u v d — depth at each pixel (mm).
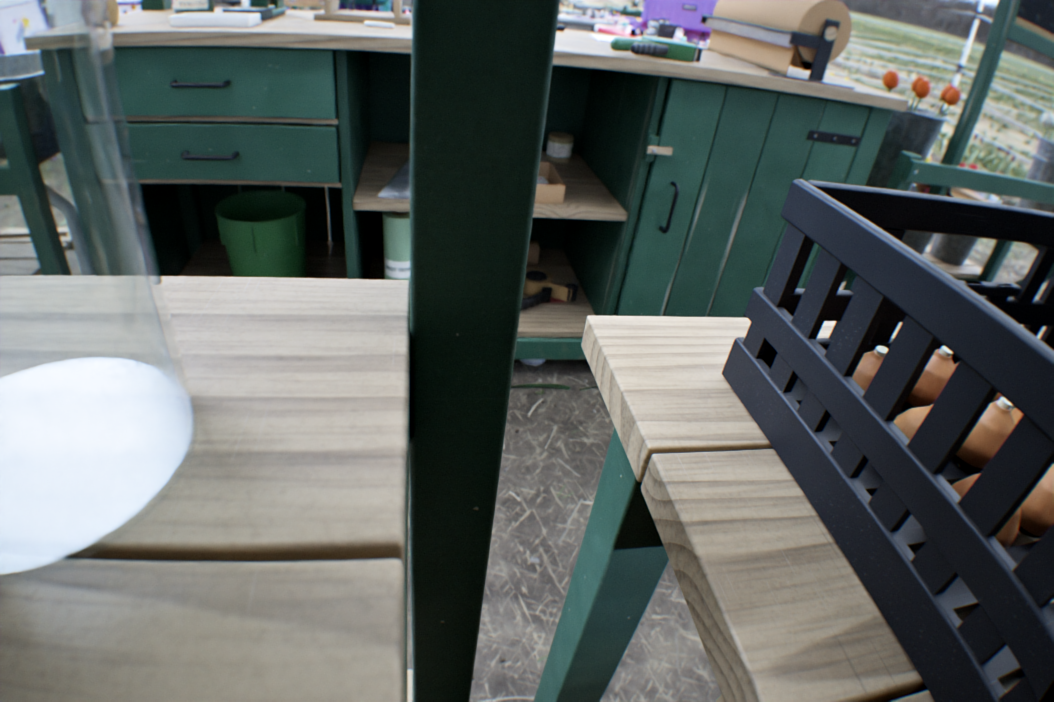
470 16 159
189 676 105
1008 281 2773
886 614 211
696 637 1029
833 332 341
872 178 1589
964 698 167
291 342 204
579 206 1454
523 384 1608
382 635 118
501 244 202
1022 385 160
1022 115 11352
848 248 242
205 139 1170
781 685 189
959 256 2097
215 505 141
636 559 445
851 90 1264
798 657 199
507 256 205
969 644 172
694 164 1350
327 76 1136
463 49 164
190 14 1152
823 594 223
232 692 104
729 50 1519
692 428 306
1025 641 147
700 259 1506
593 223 1723
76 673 100
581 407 1574
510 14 160
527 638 1005
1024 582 154
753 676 192
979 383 178
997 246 2004
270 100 1146
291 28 1126
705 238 1471
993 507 170
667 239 1458
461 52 164
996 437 257
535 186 192
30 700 93
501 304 216
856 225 237
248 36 1054
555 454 1410
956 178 1431
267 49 1090
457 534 292
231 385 181
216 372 186
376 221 1942
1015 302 345
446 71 167
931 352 203
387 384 190
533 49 166
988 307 175
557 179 1503
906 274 209
